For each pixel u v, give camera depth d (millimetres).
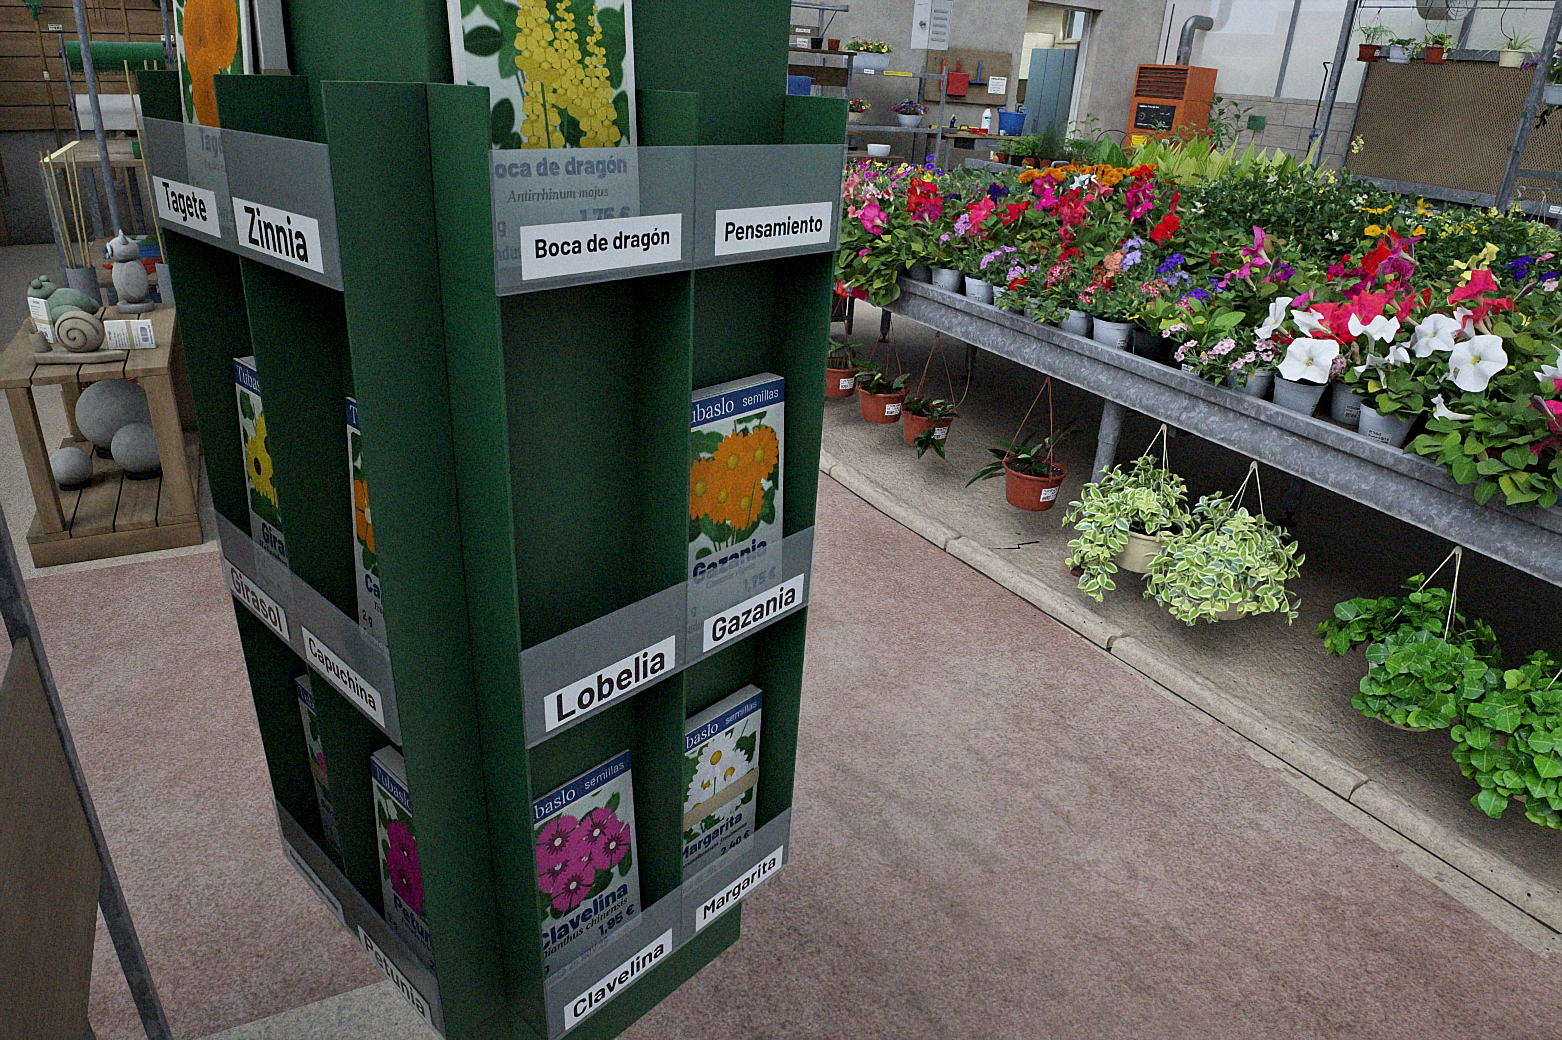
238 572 463
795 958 1488
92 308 2725
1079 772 1941
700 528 450
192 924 1465
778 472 482
